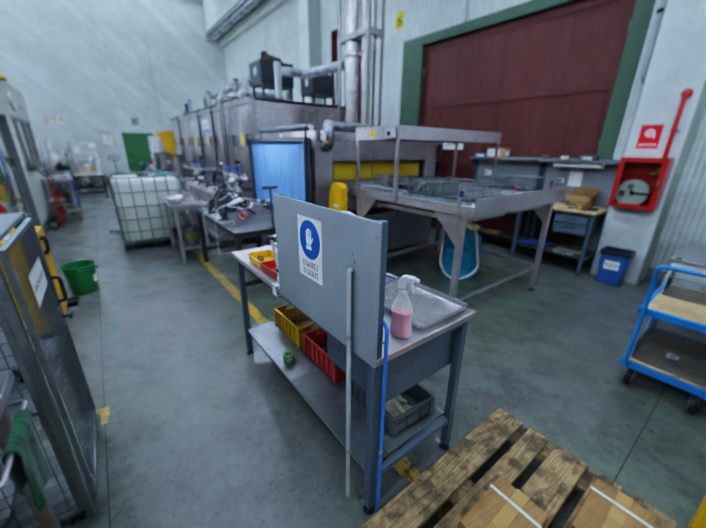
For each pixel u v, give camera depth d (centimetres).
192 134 785.7
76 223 694.0
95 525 144.5
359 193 359.1
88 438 164.4
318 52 889.8
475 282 415.3
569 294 384.4
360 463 148.8
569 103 471.4
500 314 335.3
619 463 176.8
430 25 614.2
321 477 167.0
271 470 170.2
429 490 147.0
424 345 139.6
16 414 103.1
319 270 136.7
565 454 165.4
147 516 148.3
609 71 429.2
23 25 1083.2
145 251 517.8
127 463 172.8
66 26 1143.1
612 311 345.0
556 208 442.8
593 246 475.5
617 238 418.2
